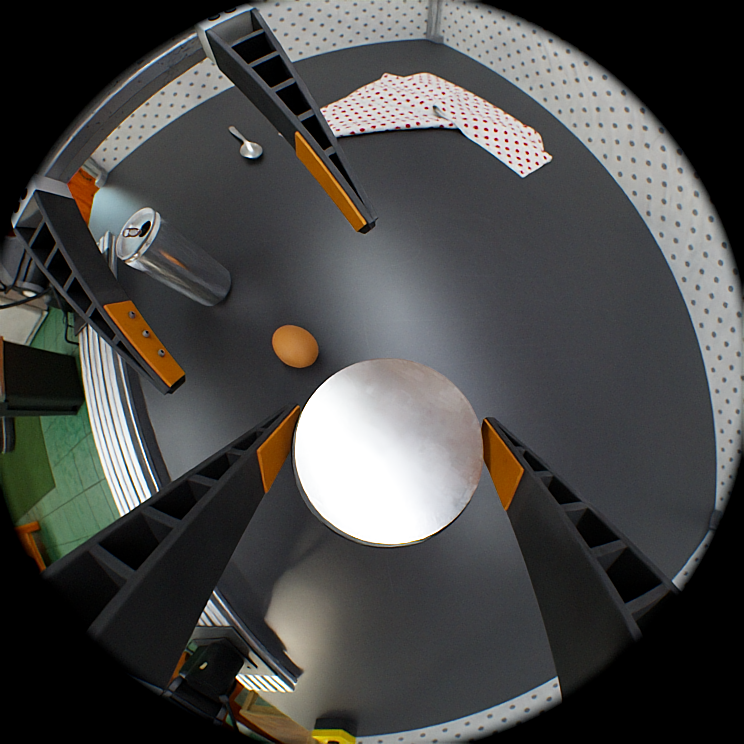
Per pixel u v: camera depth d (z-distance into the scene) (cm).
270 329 31.0
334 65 37.6
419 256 30.7
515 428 28.1
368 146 33.2
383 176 32.3
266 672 22.4
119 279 34.2
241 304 31.6
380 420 9.1
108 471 27.8
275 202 33.0
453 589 26.3
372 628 26.2
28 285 16.5
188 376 31.1
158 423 30.8
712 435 23.8
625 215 29.7
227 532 5.2
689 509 22.8
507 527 26.8
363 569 27.4
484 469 27.8
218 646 22.3
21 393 62.3
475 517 27.3
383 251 31.1
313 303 30.9
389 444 8.8
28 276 16.3
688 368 26.1
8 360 57.3
